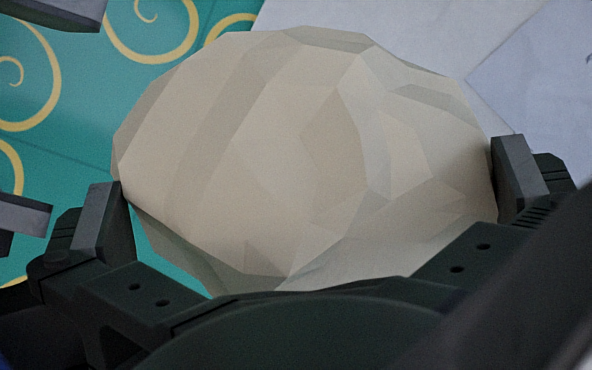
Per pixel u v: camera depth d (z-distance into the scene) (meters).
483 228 0.243
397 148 0.289
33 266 0.263
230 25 0.503
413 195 0.289
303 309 0.179
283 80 0.295
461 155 0.297
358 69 0.294
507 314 0.113
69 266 0.261
